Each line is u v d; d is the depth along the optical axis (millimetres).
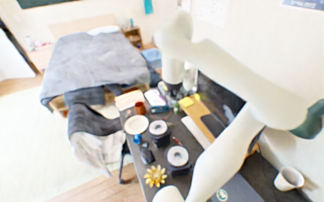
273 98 327
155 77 2563
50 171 1699
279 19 576
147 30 4117
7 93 2990
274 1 571
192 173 832
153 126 928
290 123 334
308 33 511
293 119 330
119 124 1497
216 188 399
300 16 515
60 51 2811
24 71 3336
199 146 950
